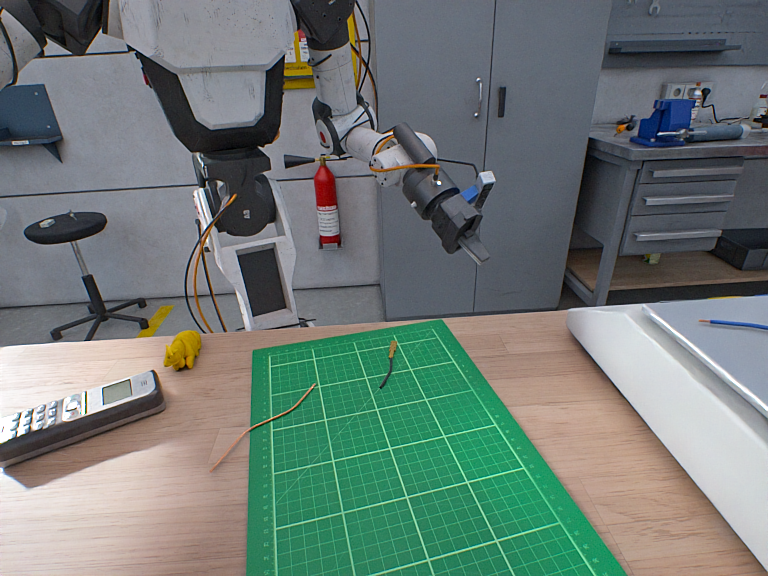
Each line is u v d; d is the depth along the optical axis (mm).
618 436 376
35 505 334
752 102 2240
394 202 1891
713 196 1676
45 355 520
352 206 2375
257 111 773
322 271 2550
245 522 317
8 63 602
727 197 1681
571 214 1970
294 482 343
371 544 296
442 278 2086
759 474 260
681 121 1522
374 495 330
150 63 692
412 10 1553
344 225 2424
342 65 895
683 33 2066
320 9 779
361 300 2452
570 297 2393
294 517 316
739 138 1681
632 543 292
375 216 2410
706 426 301
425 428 390
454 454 362
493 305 2178
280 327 907
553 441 374
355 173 2290
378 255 2524
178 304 2490
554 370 460
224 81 726
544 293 2163
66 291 2504
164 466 365
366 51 2021
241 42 702
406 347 503
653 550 287
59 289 2495
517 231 1994
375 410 413
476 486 334
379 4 1538
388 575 277
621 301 2333
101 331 2254
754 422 272
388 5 1541
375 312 2326
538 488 330
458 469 349
